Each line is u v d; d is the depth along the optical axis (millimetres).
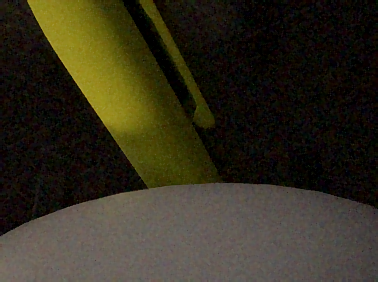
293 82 150
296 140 158
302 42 144
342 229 95
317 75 149
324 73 149
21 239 99
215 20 140
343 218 97
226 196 98
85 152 157
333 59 147
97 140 155
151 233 92
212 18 140
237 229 92
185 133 143
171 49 138
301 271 87
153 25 135
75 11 124
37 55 142
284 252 89
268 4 139
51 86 147
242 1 138
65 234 96
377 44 146
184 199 98
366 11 141
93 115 151
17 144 154
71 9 123
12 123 151
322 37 144
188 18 140
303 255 89
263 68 147
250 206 97
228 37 143
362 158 162
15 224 167
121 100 134
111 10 127
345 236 94
